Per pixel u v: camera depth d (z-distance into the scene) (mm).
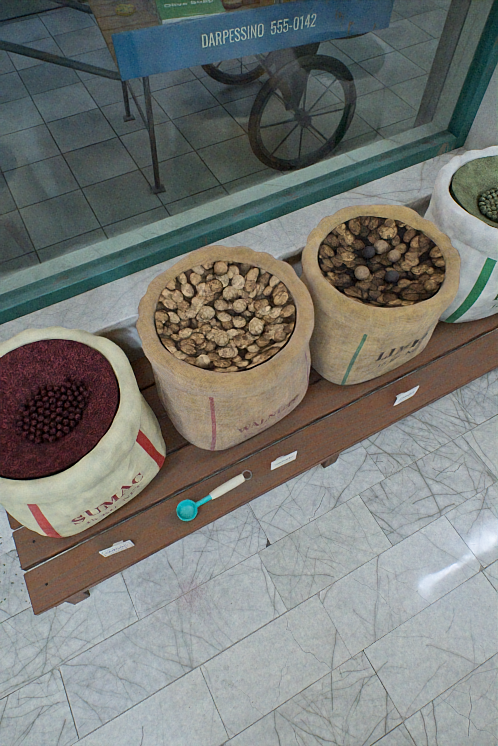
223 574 1406
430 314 1134
